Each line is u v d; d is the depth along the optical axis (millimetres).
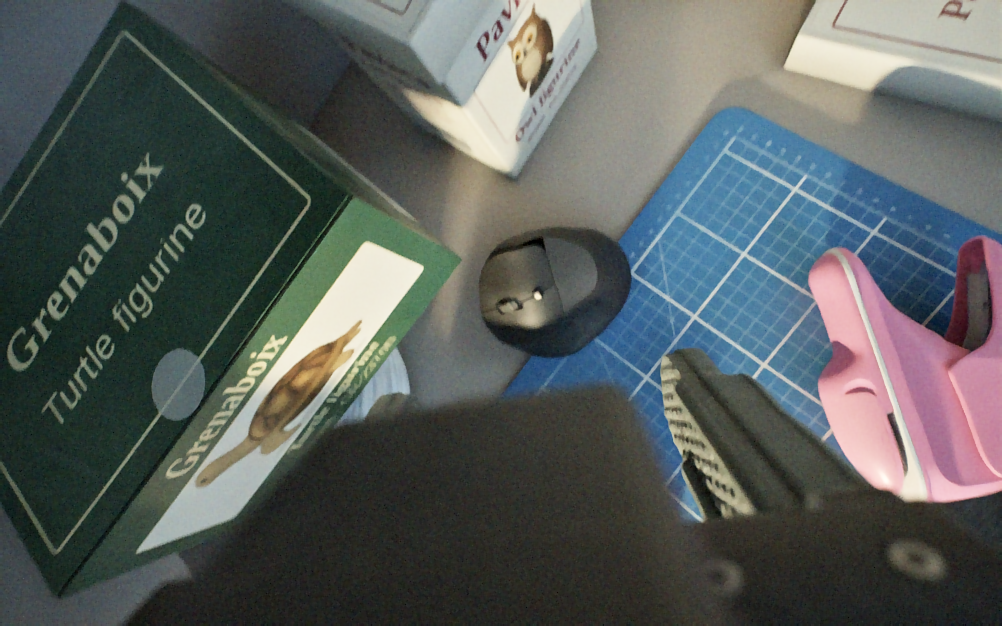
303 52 366
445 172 365
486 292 291
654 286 307
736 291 292
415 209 370
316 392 210
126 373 169
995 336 221
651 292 307
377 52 232
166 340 165
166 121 176
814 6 270
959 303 252
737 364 288
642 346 305
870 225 274
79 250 183
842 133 286
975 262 248
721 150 303
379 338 222
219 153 166
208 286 162
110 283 176
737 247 294
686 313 299
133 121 181
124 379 169
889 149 278
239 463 199
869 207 275
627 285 303
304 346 180
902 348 231
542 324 286
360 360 221
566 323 293
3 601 206
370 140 389
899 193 271
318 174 152
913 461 224
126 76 185
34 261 190
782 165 291
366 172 387
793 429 82
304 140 195
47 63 263
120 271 175
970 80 247
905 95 275
